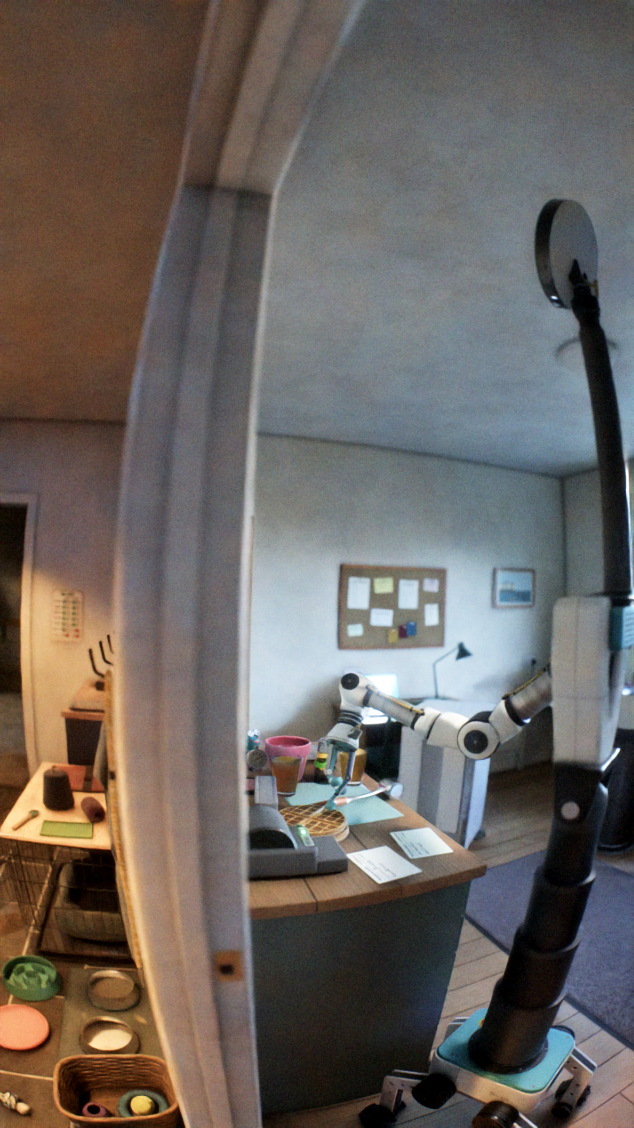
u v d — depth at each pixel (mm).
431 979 844
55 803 1531
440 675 3771
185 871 451
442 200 1184
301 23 275
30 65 579
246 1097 424
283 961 758
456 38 598
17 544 6019
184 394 497
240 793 496
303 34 290
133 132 889
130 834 455
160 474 496
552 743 3985
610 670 760
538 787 3379
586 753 685
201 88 363
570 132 804
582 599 691
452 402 2809
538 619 4096
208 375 506
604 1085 607
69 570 3065
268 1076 700
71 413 3008
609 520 735
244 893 484
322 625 3534
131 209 1211
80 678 3022
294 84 362
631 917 1459
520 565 4077
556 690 707
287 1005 745
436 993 845
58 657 2990
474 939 1585
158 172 1063
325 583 3566
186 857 453
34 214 1136
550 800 3083
